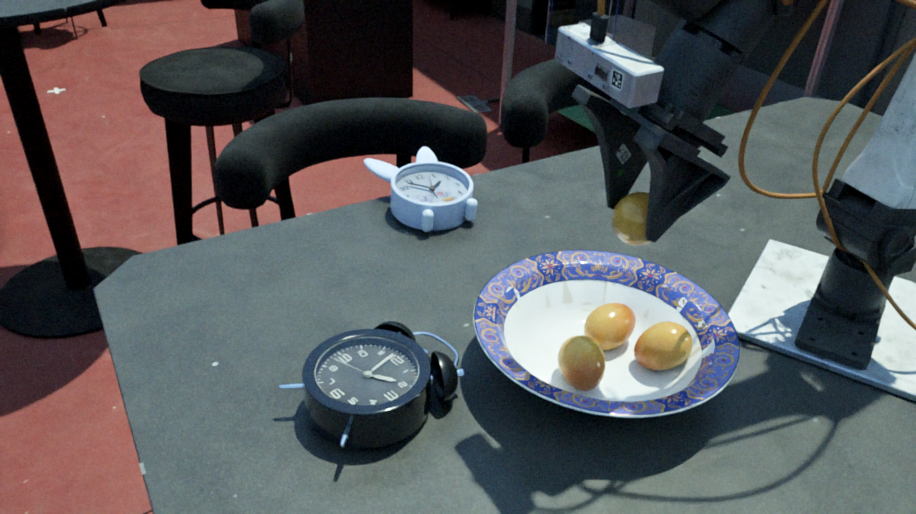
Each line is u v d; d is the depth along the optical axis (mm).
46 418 2038
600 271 800
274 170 1270
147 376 719
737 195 1062
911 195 703
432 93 4153
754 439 671
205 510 592
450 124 1353
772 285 860
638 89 487
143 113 3813
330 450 647
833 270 791
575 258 806
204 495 604
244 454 641
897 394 722
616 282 797
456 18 5415
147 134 3600
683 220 998
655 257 920
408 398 635
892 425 690
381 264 891
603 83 508
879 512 607
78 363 2227
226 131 3653
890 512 608
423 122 1376
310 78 3763
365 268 883
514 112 1432
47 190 2285
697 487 624
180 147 2205
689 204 600
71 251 2415
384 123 1389
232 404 691
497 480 625
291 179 3249
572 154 1162
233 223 2926
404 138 1400
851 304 785
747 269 903
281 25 1964
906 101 686
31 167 2245
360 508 598
